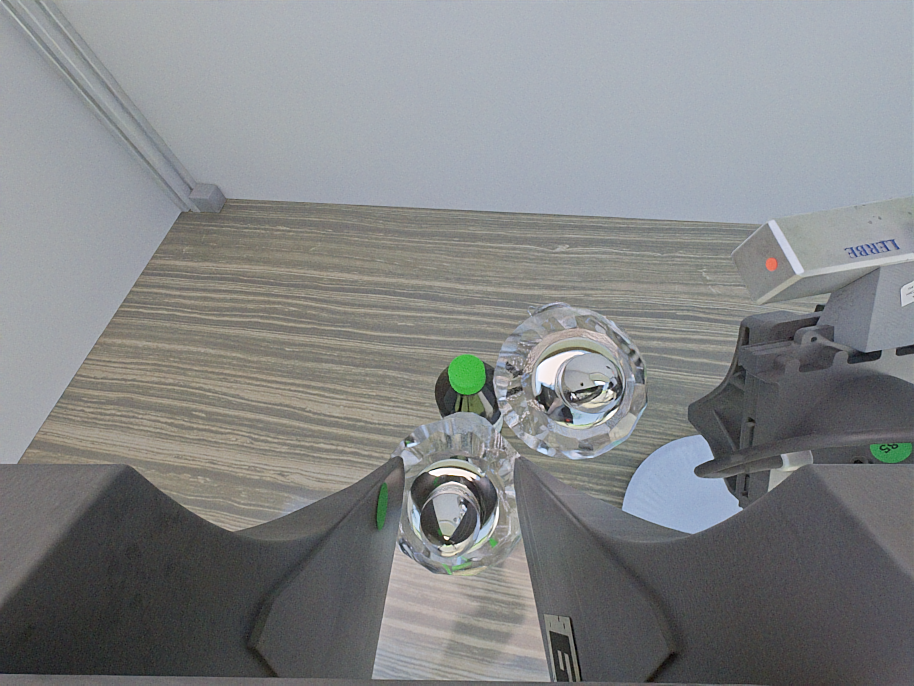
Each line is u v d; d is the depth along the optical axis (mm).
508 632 397
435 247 648
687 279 574
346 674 76
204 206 728
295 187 701
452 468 134
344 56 492
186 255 693
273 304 623
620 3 402
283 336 592
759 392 173
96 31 515
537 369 136
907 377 164
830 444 121
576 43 439
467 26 442
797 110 461
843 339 159
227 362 580
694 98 468
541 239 635
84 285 595
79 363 599
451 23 442
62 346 574
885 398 150
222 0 459
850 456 148
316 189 697
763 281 152
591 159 559
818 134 481
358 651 83
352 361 561
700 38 417
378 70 500
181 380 573
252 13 466
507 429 494
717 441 249
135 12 487
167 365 587
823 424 160
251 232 705
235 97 566
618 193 601
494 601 410
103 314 627
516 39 445
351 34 468
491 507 132
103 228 614
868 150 487
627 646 52
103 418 555
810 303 537
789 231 142
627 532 62
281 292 633
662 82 459
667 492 438
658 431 476
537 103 503
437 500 117
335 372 555
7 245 502
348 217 700
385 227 680
